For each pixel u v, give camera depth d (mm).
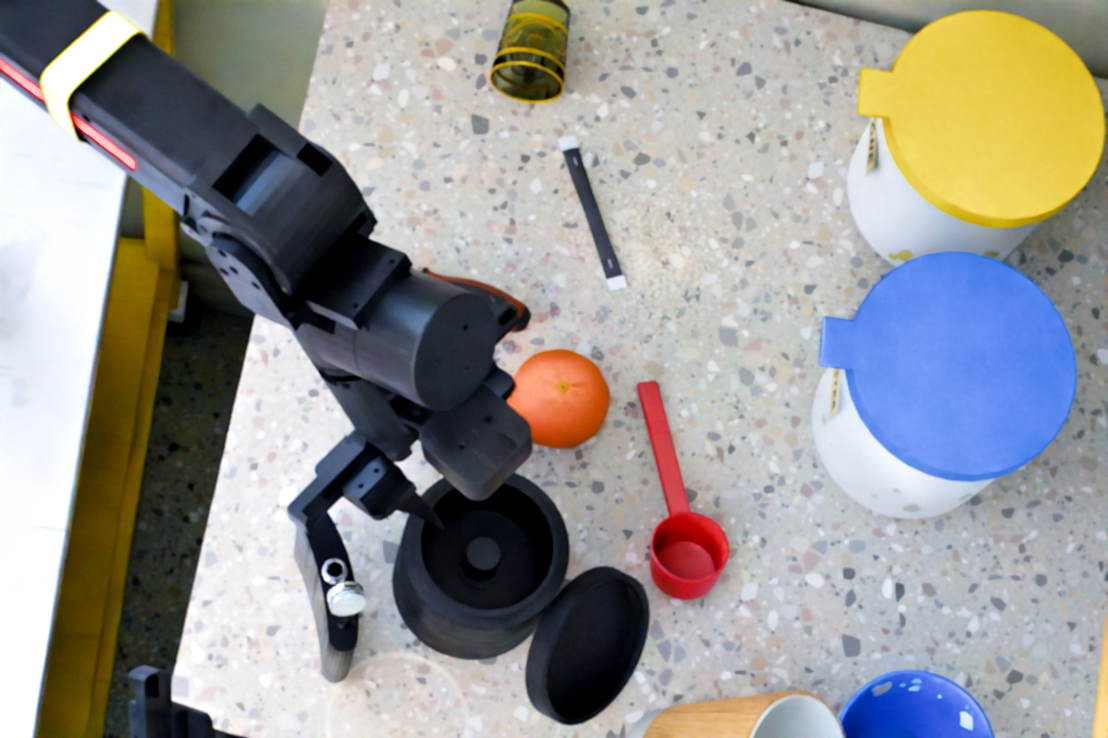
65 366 1598
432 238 1602
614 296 1614
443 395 1235
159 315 2275
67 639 2163
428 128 1623
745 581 1578
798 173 1663
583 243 1620
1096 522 1634
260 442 1545
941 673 1585
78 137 1233
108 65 1195
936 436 1478
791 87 1679
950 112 1539
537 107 1641
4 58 1196
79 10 1199
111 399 2229
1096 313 1675
